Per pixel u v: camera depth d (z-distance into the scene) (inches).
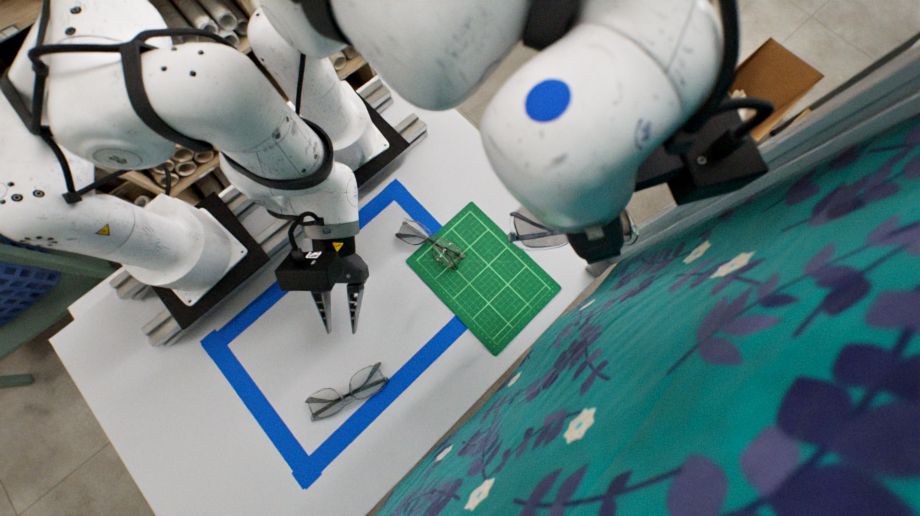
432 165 28.34
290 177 15.22
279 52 16.67
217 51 10.98
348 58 53.64
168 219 21.01
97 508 52.03
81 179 15.75
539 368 18.94
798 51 72.77
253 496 22.33
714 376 6.97
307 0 7.24
